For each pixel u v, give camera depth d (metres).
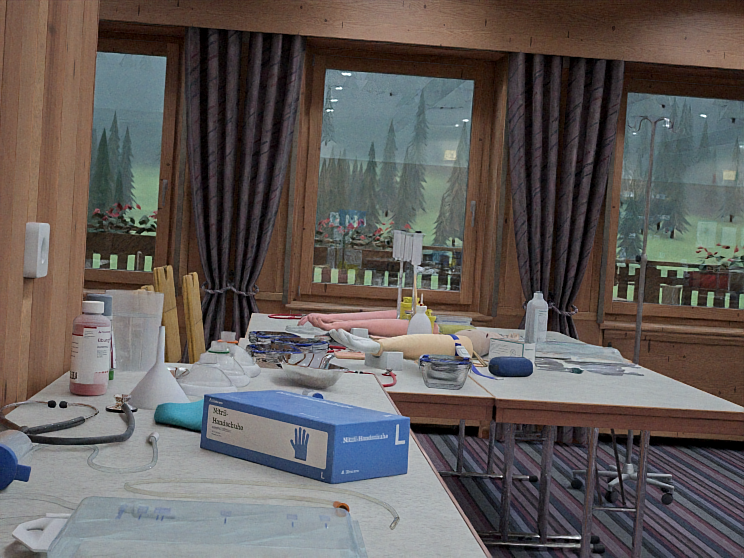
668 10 7.035
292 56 6.887
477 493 5.691
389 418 1.440
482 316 7.207
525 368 3.978
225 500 1.261
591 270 7.263
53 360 2.178
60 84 2.078
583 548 3.525
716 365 7.347
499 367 3.950
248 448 1.472
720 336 7.325
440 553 1.109
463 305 7.516
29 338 1.950
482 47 6.962
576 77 7.066
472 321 7.206
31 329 1.961
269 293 7.113
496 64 7.444
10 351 1.813
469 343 4.107
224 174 6.911
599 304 7.232
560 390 3.703
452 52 7.231
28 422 1.639
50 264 2.091
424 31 6.933
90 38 2.359
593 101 7.052
